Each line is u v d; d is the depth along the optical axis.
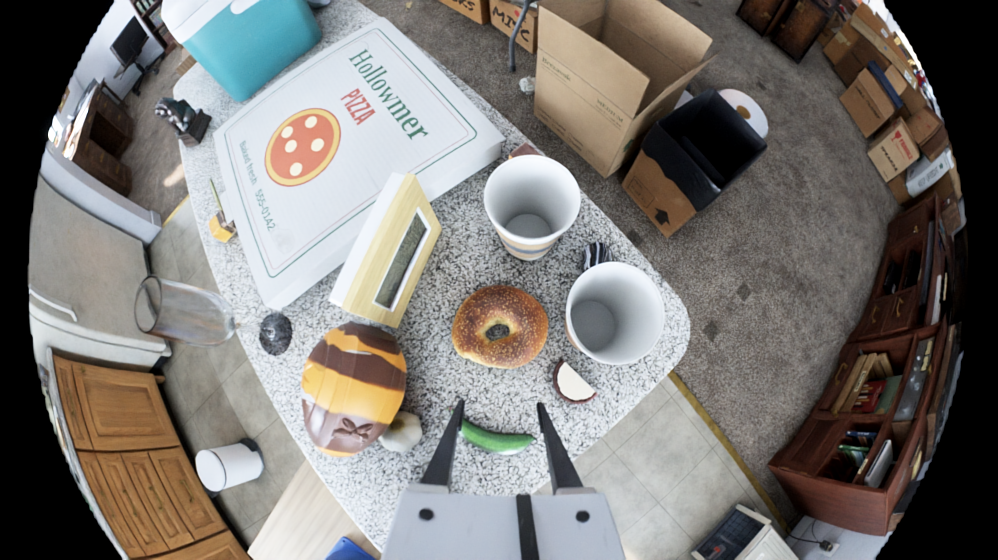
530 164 0.347
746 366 1.235
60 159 0.557
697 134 1.263
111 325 0.894
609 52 0.903
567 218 0.353
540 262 0.427
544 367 0.396
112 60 1.488
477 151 0.419
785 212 1.397
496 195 0.361
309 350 0.409
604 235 0.433
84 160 1.043
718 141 1.187
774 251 1.354
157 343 1.177
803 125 1.536
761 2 1.494
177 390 1.271
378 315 0.346
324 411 0.291
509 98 1.579
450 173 0.416
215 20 0.346
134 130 1.810
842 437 0.831
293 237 0.400
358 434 0.299
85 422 0.546
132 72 1.925
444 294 0.421
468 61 1.659
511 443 0.366
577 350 0.400
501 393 0.391
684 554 1.042
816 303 1.277
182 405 1.252
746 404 1.194
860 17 1.107
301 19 0.480
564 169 0.334
